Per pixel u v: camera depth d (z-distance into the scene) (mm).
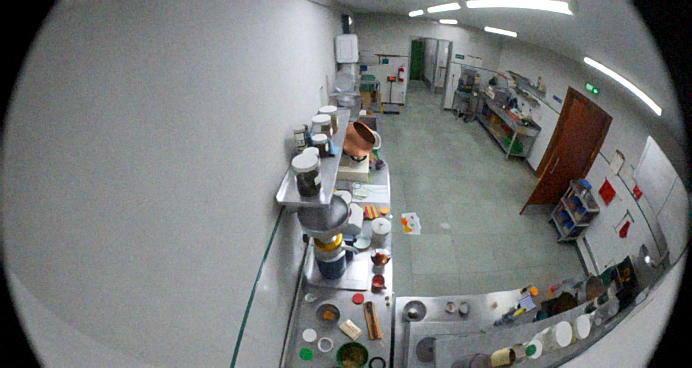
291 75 1080
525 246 2425
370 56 4935
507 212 2916
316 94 1652
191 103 429
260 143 839
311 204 1009
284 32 887
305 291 1420
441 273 2335
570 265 2007
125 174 267
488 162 3895
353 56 2208
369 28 4507
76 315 107
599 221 1667
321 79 1769
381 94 5689
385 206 1969
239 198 712
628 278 643
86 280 155
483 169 3727
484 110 5356
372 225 1614
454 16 2600
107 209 225
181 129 412
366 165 2206
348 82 1997
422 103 6182
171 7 249
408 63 5038
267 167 923
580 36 520
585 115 1464
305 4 1083
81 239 160
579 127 1609
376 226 1594
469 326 1017
